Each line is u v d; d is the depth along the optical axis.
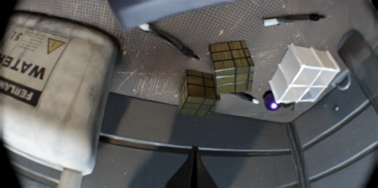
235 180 0.344
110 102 0.336
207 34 0.257
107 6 0.203
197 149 0.199
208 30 0.251
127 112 0.341
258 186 0.354
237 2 0.215
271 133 0.478
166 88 0.352
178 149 0.343
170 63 0.300
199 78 0.309
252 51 0.287
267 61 0.307
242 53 0.250
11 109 0.101
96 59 0.199
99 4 0.198
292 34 0.257
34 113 0.117
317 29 0.245
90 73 0.184
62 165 0.145
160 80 0.332
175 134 0.358
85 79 0.176
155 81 0.333
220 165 0.354
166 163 0.312
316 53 0.266
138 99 0.370
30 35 0.153
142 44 0.263
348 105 0.338
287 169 0.419
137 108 0.356
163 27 0.242
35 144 0.109
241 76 0.249
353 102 0.323
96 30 0.222
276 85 0.329
